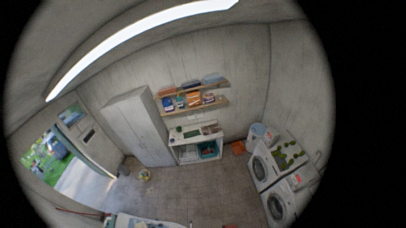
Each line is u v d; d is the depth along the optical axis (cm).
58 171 272.2
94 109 188.9
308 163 45.9
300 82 62.3
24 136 56.0
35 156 514.7
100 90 162.4
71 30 18.8
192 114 174.1
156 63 132.7
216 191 138.7
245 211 89.9
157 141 161.5
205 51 117.9
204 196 138.9
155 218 124.5
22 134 53.4
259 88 134.2
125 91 160.4
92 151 177.1
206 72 133.4
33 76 21.4
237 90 142.1
